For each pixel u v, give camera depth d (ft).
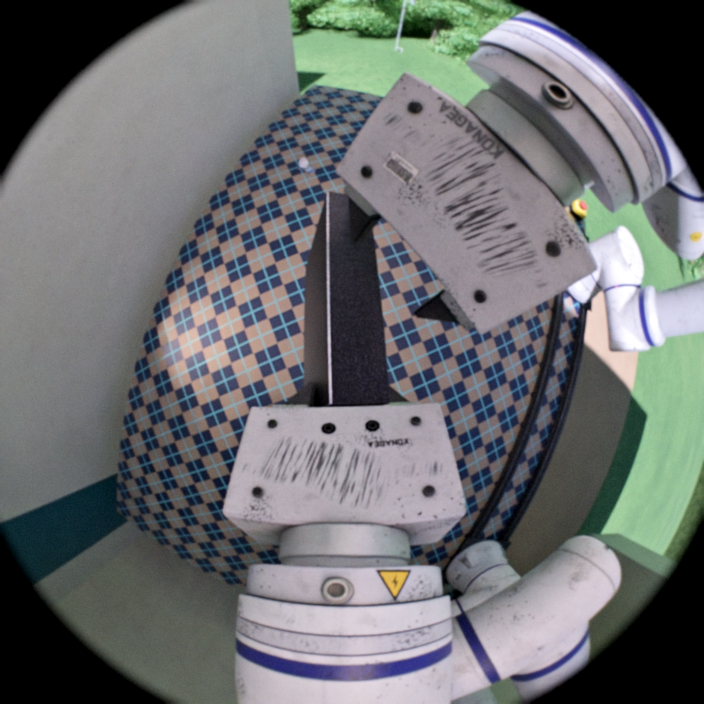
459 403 2.180
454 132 0.245
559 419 2.114
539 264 0.284
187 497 2.081
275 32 1.077
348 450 0.448
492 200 0.278
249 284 2.183
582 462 4.798
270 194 2.226
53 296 1.059
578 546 0.353
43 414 1.128
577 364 2.146
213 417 2.127
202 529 2.067
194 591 2.828
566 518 4.720
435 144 0.274
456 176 0.289
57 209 0.733
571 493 4.755
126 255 1.780
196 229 2.196
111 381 2.167
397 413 0.507
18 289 0.622
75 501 1.541
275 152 2.252
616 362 4.949
